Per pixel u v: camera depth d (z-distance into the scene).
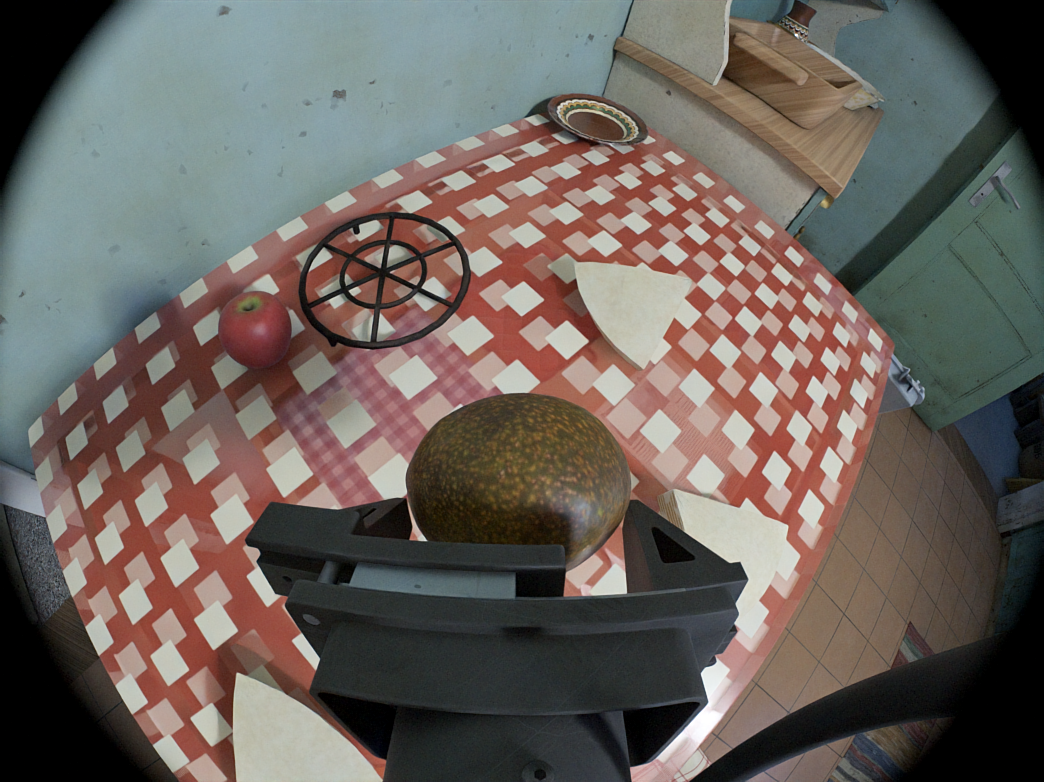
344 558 0.092
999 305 0.900
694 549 0.123
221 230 0.378
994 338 0.980
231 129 0.302
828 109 0.491
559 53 0.541
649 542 0.128
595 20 0.520
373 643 0.073
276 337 0.313
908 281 1.185
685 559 0.125
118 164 0.227
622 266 0.419
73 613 0.629
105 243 0.263
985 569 1.144
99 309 0.297
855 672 0.917
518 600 0.082
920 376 1.358
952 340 1.151
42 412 0.279
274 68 0.287
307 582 0.082
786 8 0.839
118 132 0.208
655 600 0.080
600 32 0.552
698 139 0.631
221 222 0.371
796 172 0.534
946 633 0.985
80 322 0.282
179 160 0.280
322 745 0.193
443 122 0.513
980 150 0.756
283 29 0.260
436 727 0.062
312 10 0.264
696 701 0.062
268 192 0.395
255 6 0.222
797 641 0.967
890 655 0.945
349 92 0.374
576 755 0.057
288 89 0.317
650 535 0.132
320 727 0.201
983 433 1.554
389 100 0.421
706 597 0.080
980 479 1.385
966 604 1.052
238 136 0.314
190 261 0.369
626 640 0.075
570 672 0.069
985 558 1.173
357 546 0.094
